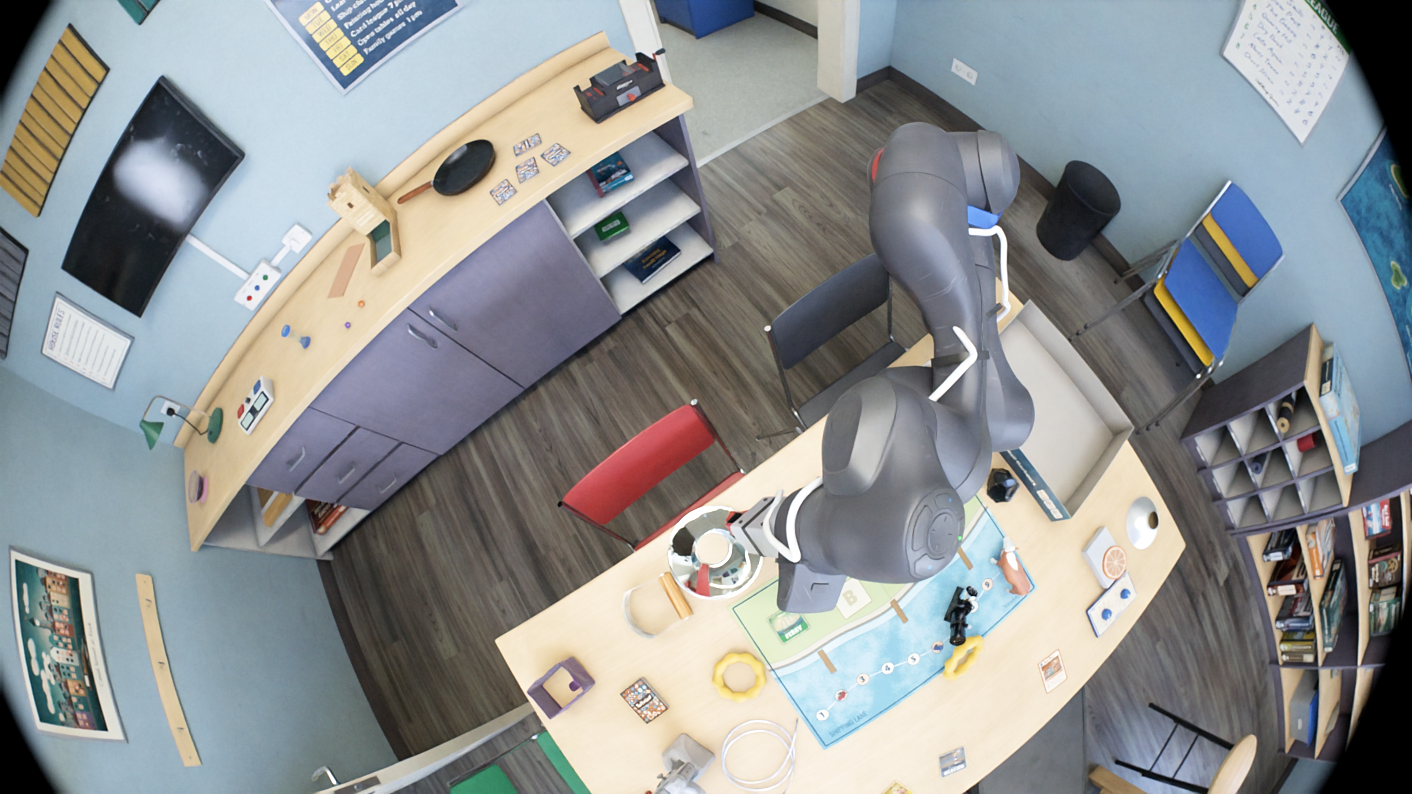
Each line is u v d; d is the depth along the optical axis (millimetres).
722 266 1981
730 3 2481
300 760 965
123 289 654
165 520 1000
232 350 1214
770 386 1772
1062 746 788
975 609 755
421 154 1258
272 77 718
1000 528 794
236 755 707
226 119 692
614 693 841
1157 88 827
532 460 1864
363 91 967
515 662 896
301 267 1239
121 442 879
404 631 1722
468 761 1475
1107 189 1352
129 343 793
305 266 1249
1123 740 945
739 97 2342
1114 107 1088
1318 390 456
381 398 1362
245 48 584
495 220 1119
